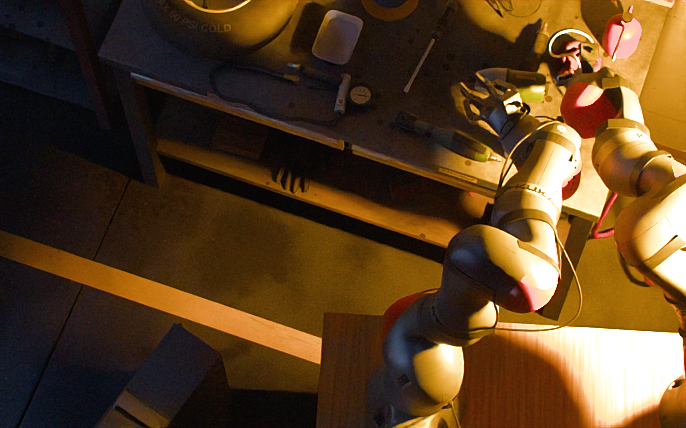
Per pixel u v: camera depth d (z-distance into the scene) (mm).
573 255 4420
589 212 4080
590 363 4104
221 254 4985
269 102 4198
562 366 4101
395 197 4803
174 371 4354
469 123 3809
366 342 4127
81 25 4544
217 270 4965
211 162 4853
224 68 4234
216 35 4107
